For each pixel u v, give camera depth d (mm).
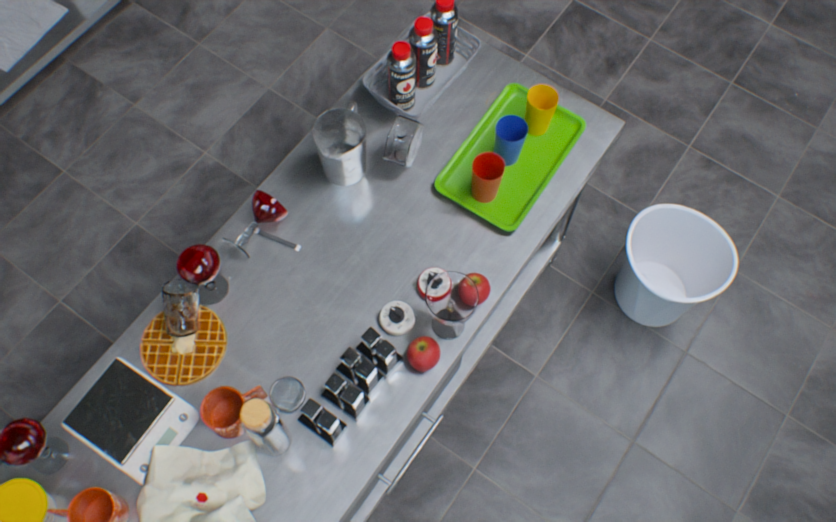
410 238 1763
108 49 2976
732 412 2411
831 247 2655
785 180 2766
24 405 2395
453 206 1799
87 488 1446
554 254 2516
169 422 1559
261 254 1741
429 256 1744
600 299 2565
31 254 2610
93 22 2818
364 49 2990
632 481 2319
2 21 2772
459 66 1964
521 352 2485
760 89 2932
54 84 2904
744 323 2535
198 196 2711
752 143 2830
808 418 2406
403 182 1824
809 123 2870
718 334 2518
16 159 2765
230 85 2912
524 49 3000
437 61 1946
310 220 1779
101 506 1505
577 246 2646
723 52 3005
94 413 1553
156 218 2673
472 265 1736
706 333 2519
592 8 3090
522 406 2411
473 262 1739
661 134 2842
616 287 2539
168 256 2613
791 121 2873
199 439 1567
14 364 2449
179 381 1600
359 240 1759
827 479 2328
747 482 2322
